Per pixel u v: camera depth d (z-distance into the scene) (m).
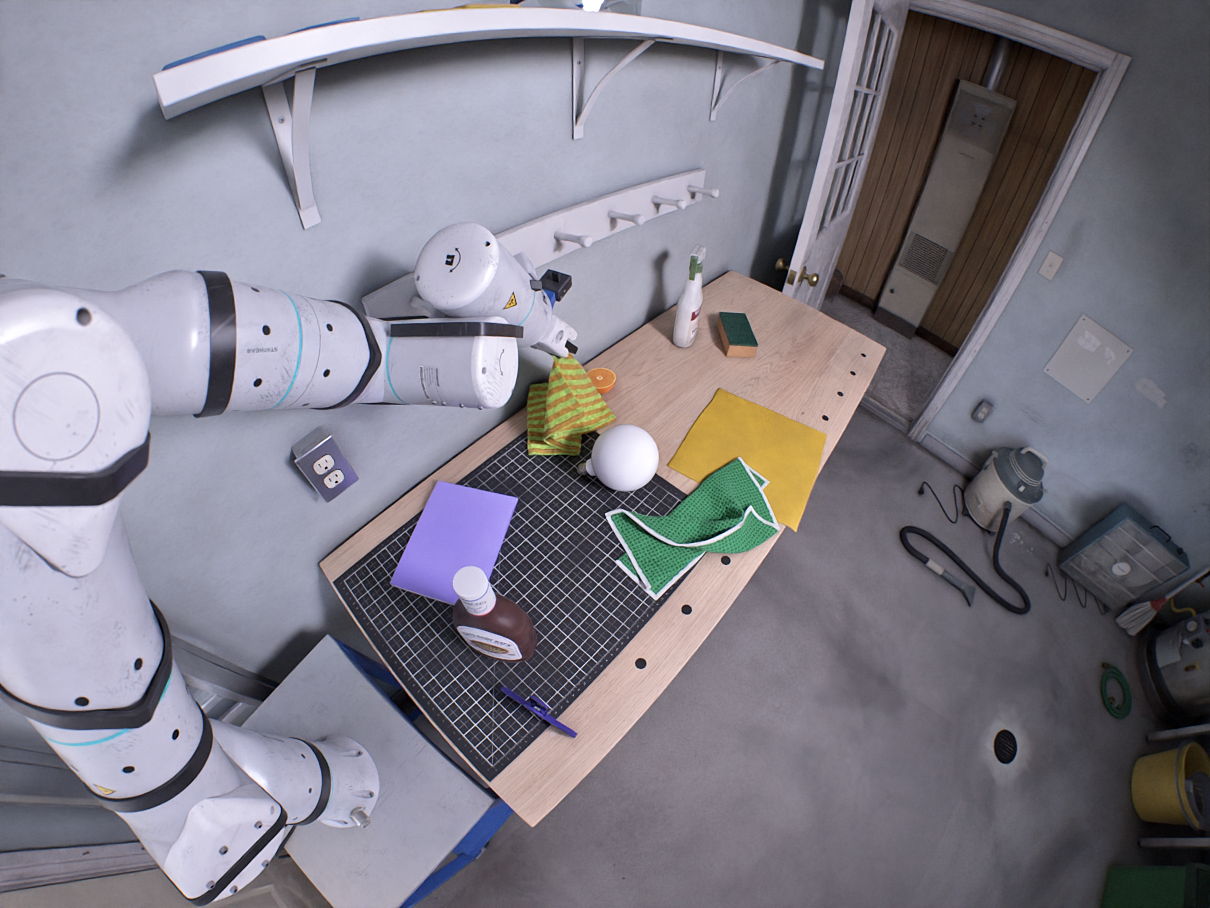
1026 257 1.206
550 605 0.693
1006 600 1.489
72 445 0.101
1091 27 0.560
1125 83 0.584
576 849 1.013
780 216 1.567
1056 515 1.611
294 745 0.406
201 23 0.199
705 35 0.438
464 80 0.458
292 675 0.614
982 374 1.646
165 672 0.163
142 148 0.228
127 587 0.147
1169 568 1.031
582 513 0.808
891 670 1.359
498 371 0.444
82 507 0.108
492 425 0.953
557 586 0.715
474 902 0.871
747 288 1.358
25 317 0.073
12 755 0.243
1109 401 1.177
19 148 0.138
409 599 0.685
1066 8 0.577
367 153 0.433
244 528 0.562
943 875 0.818
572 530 0.784
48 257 0.201
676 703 1.337
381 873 0.423
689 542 0.758
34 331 0.077
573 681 0.614
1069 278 1.109
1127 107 0.620
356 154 0.422
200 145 0.274
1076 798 0.855
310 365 0.305
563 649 0.646
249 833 0.208
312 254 0.457
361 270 0.528
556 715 0.579
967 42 1.383
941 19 1.390
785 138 1.232
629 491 0.841
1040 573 1.557
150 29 0.170
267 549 0.618
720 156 1.021
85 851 0.310
